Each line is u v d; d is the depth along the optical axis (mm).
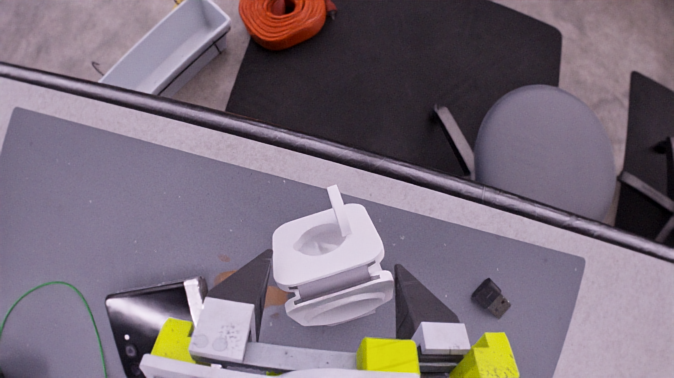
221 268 263
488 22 1093
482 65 1081
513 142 563
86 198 265
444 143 1062
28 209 263
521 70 1083
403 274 200
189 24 1005
